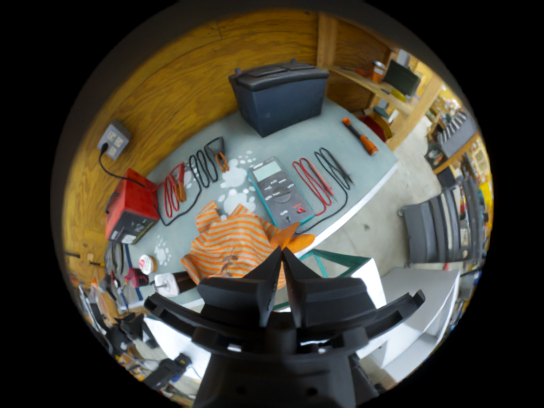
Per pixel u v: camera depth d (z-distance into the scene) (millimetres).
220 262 237
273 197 255
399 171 1204
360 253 996
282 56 276
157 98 202
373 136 341
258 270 72
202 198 322
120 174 274
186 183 346
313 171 314
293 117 342
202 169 346
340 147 332
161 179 371
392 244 955
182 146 410
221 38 137
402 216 971
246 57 241
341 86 519
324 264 1016
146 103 185
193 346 184
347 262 346
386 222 1043
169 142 372
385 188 1161
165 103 238
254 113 288
